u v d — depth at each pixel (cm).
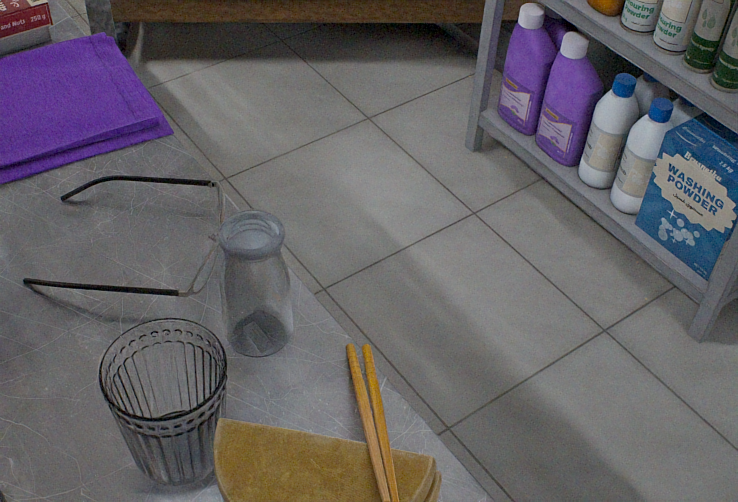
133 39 248.4
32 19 97.0
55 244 79.3
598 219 193.4
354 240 199.5
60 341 72.2
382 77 240.7
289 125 225.7
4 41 97.2
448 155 220.1
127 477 64.3
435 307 187.2
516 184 213.9
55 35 100.8
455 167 217.2
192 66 240.9
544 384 175.1
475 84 209.1
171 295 73.4
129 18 226.3
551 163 201.1
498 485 159.9
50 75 94.4
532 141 206.0
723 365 179.8
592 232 203.9
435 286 191.2
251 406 68.7
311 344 72.9
